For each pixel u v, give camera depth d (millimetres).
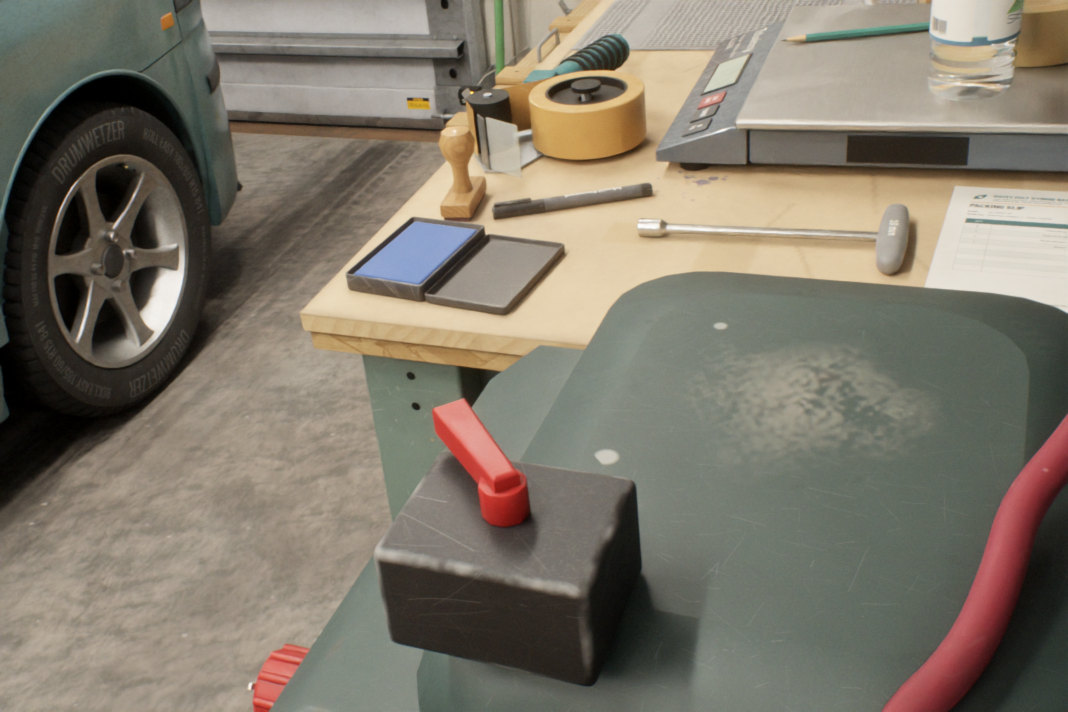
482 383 1055
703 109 1169
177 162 2541
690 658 455
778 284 678
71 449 2436
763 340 623
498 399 733
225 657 1897
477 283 999
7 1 2088
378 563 452
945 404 562
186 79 2598
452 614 450
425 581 447
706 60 1387
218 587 2035
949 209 1017
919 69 1127
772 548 494
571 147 1172
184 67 2589
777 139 1087
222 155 2766
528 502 456
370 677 549
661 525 512
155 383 2544
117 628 1983
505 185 1165
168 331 2580
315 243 3102
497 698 472
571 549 439
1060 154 1013
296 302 2845
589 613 427
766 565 486
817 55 1191
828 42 1217
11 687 1905
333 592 1990
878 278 937
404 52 3506
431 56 3479
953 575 471
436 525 458
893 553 484
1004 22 1018
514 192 1149
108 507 2259
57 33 2187
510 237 1052
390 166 3470
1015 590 443
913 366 589
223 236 3201
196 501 2241
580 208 1103
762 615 464
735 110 1132
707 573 486
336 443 2342
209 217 2780
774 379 593
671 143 1129
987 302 639
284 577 2035
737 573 484
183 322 2612
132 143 2413
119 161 2392
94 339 2503
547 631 435
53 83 2187
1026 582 466
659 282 700
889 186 1066
